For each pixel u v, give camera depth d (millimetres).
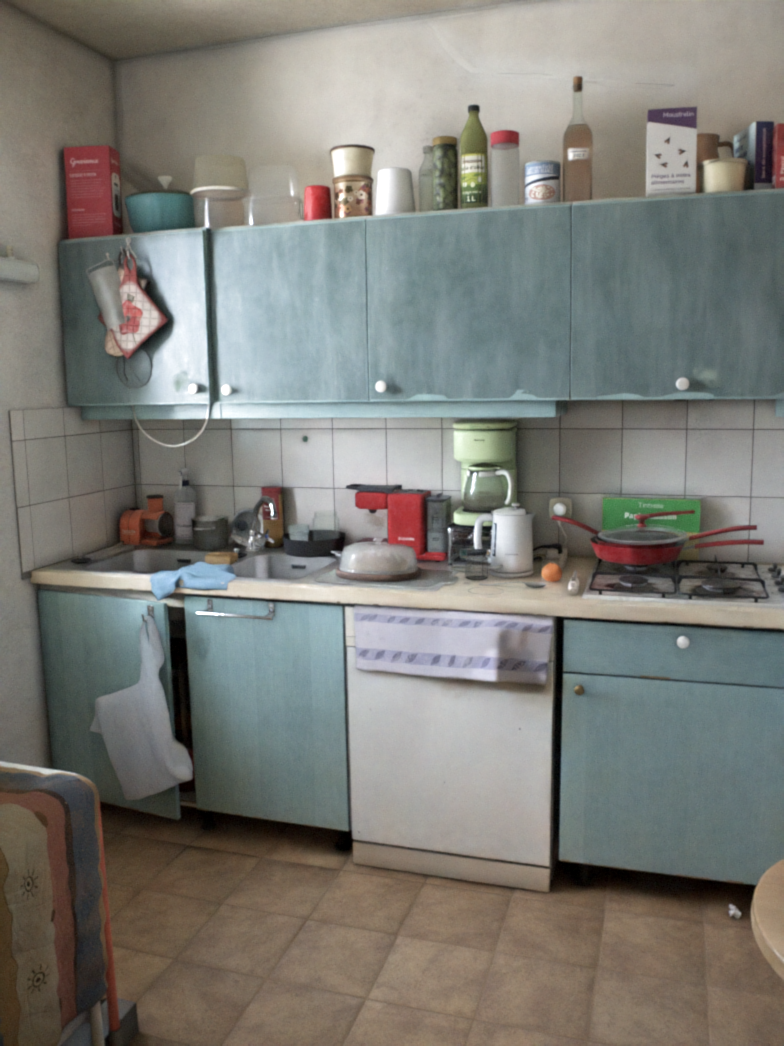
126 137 3172
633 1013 1989
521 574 2607
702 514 2768
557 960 2188
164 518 3251
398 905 2442
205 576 2668
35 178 2782
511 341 2526
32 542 2820
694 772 2305
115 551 3121
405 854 2594
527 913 2391
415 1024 1972
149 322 2770
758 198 2279
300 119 2970
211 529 3087
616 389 2459
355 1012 2015
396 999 2057
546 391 2517
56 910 1503
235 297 2759
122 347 2797
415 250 2569
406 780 2552
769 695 2219
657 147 2359
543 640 2355
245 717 2686
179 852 2738
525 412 2584
